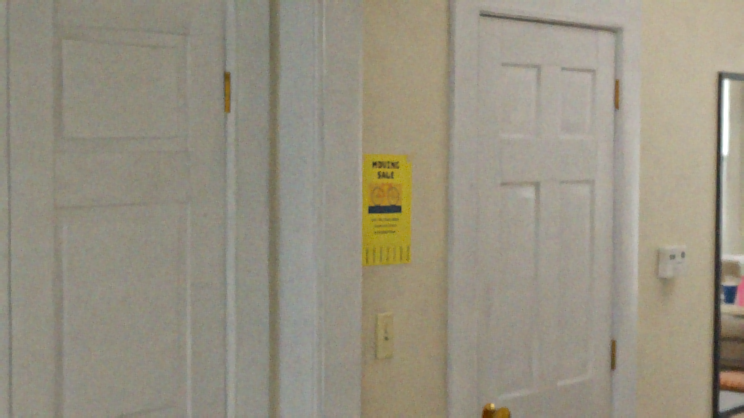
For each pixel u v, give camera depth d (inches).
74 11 112.09
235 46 124.74
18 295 108.95
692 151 193.06
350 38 128.67
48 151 110.64
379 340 142.46
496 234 158.14
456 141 150.25
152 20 118.33
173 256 121.30
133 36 117.38
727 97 200.10
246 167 126.33
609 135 176.22
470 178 152.43
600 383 176.70
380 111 141.64
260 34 127.08
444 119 149.81
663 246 187.70
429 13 147.19
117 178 116.06
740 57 203.38
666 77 186.70
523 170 161.84
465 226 152.04
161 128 119.74
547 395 167.43
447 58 149.84
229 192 125.61
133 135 117.41
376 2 140.56
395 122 143.53
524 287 163.12
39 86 109.76
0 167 107.27
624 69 176.83
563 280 169.68
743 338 206.89
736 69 202.52
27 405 109.96
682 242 191.77
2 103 107.20
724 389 202.70
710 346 199.32
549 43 165.06
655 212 185.70
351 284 130.00
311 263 126.94
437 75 148.61
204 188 123.58
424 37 146.68
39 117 109.87
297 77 127.18
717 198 198.64
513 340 161.78
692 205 193.62
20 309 109.14
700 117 194.51
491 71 156.29
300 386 128.31
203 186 123.48
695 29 192.49
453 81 149.87
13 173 108.20
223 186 125.33
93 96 114.05
